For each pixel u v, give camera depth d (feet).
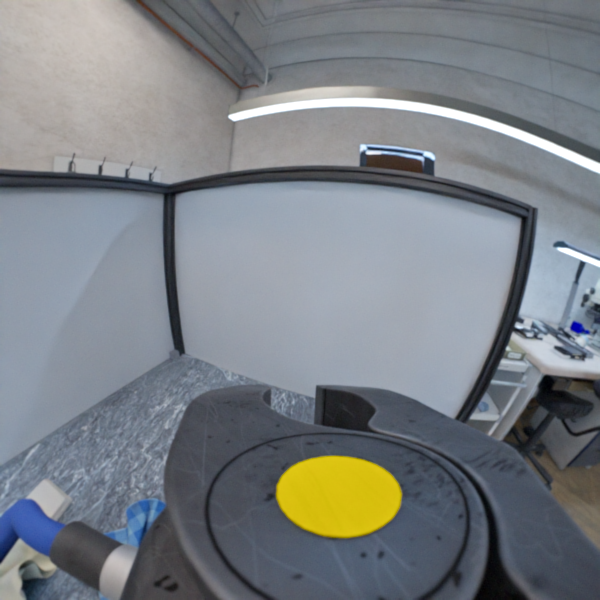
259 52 3.891
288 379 1.979
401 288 1.417
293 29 2.917
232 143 5.654
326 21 2.540
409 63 3.126
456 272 1.242
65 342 1.071
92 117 1.779
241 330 2.005
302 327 1.772
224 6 1.959
